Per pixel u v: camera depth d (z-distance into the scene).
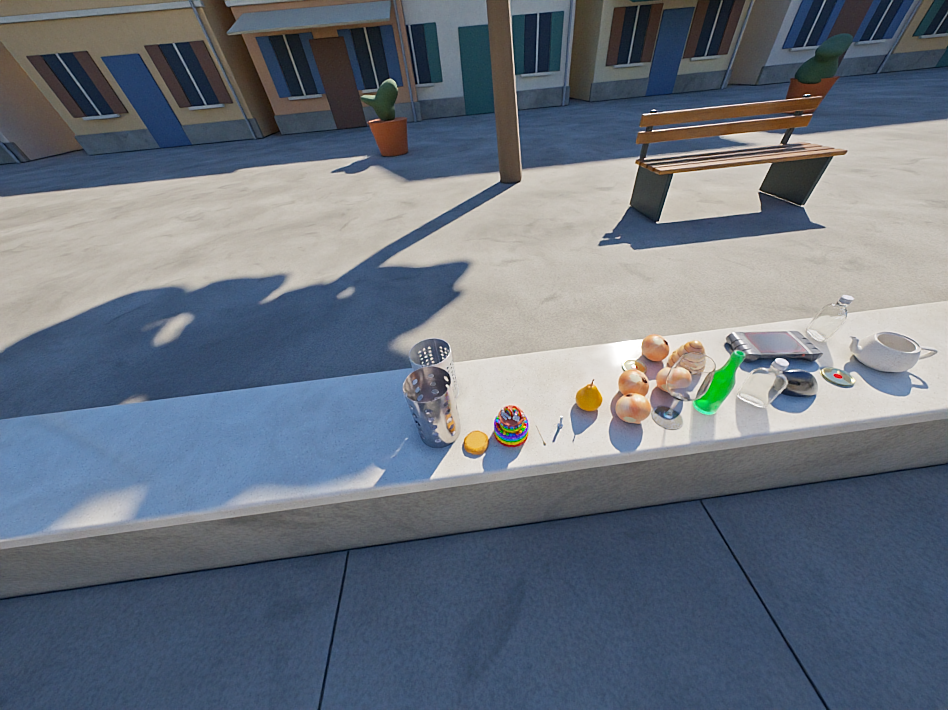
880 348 0.909
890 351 0.893
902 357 0.883
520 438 0.818
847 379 0.917
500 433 0.818
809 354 0.962
